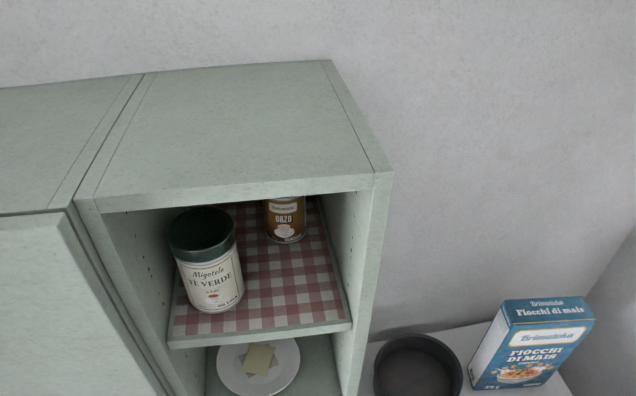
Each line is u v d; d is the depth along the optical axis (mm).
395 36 555
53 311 327
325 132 380
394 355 973
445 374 926
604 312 1068
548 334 736
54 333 347
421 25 549
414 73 596
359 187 332
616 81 659
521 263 958
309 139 369
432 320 1050
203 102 438
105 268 347
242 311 488
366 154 349
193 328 465
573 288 1094
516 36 579
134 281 372
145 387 432
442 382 909
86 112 423
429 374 928
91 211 303
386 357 969
